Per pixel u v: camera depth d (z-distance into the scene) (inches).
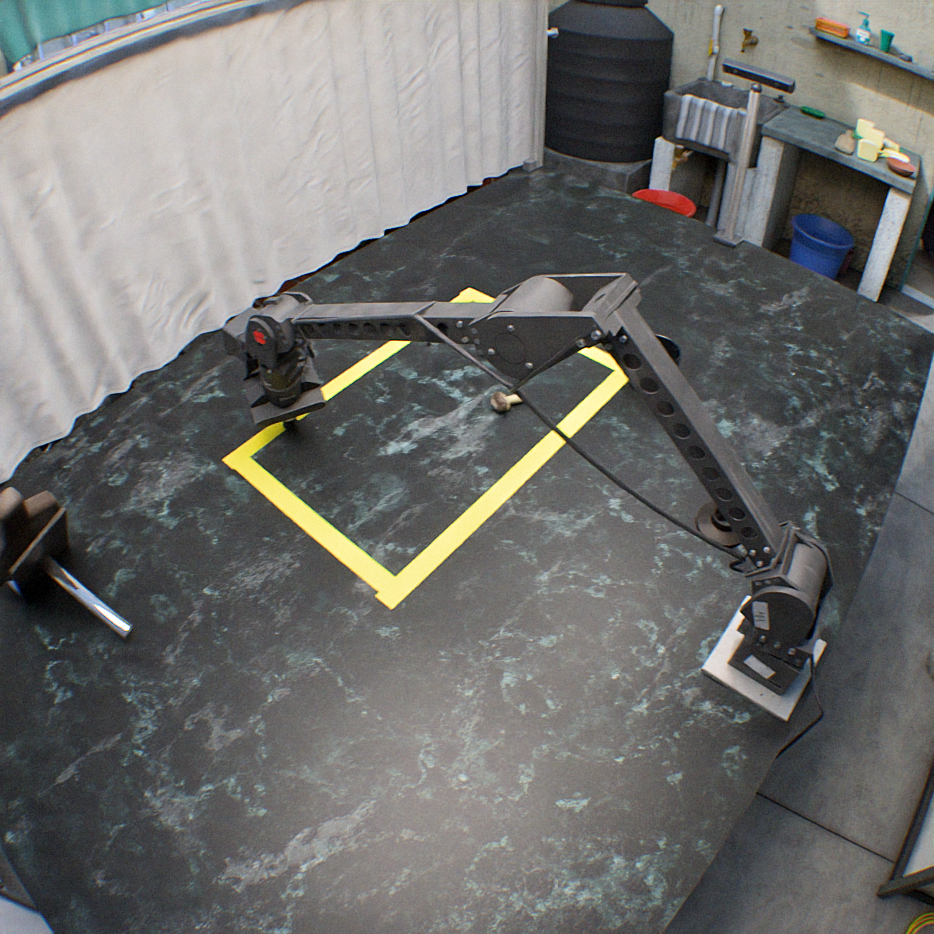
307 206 50.59
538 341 23.00
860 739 54.91
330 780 26.46
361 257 56.07
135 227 39.15
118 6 31.24
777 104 103.45
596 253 56.37
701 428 23.26
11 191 30.35
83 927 19.83
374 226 57.58
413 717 28.73
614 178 113.58
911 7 76.15
